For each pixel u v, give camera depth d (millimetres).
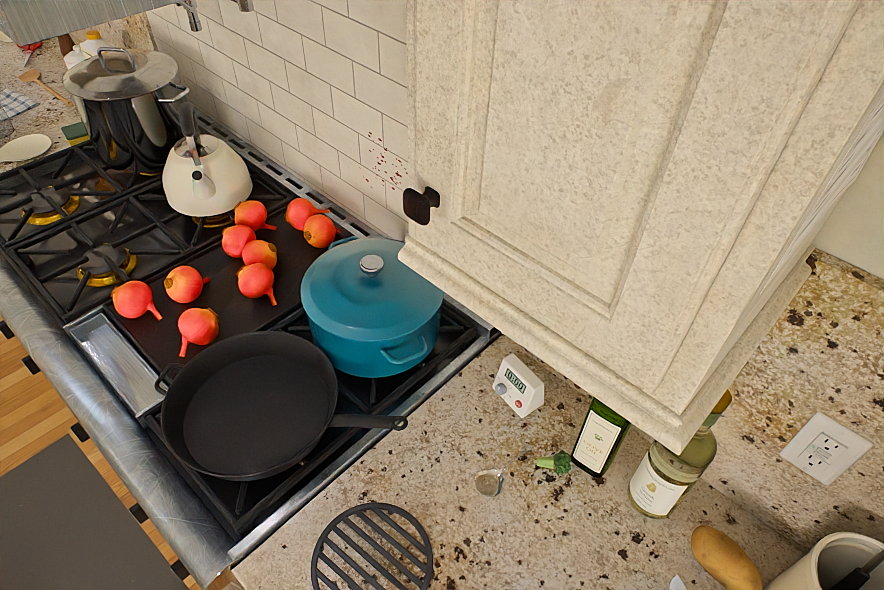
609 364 516
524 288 537
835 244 663
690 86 340
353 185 1303
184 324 1070
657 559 901
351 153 1240
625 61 357
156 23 1572
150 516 925
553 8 371
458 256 583
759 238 377
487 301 616
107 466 1948
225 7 1285
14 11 298
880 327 655
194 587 1702
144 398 1080
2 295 1211
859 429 739
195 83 1599
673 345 454
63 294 1254
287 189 1447
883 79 290
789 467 850
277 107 1356
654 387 495
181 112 1258
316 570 857
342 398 1098
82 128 1621
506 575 878
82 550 1754
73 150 1544
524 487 974
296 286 1236
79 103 1347
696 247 389
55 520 1812
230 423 991
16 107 1721
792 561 905
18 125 1668
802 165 336
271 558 883
